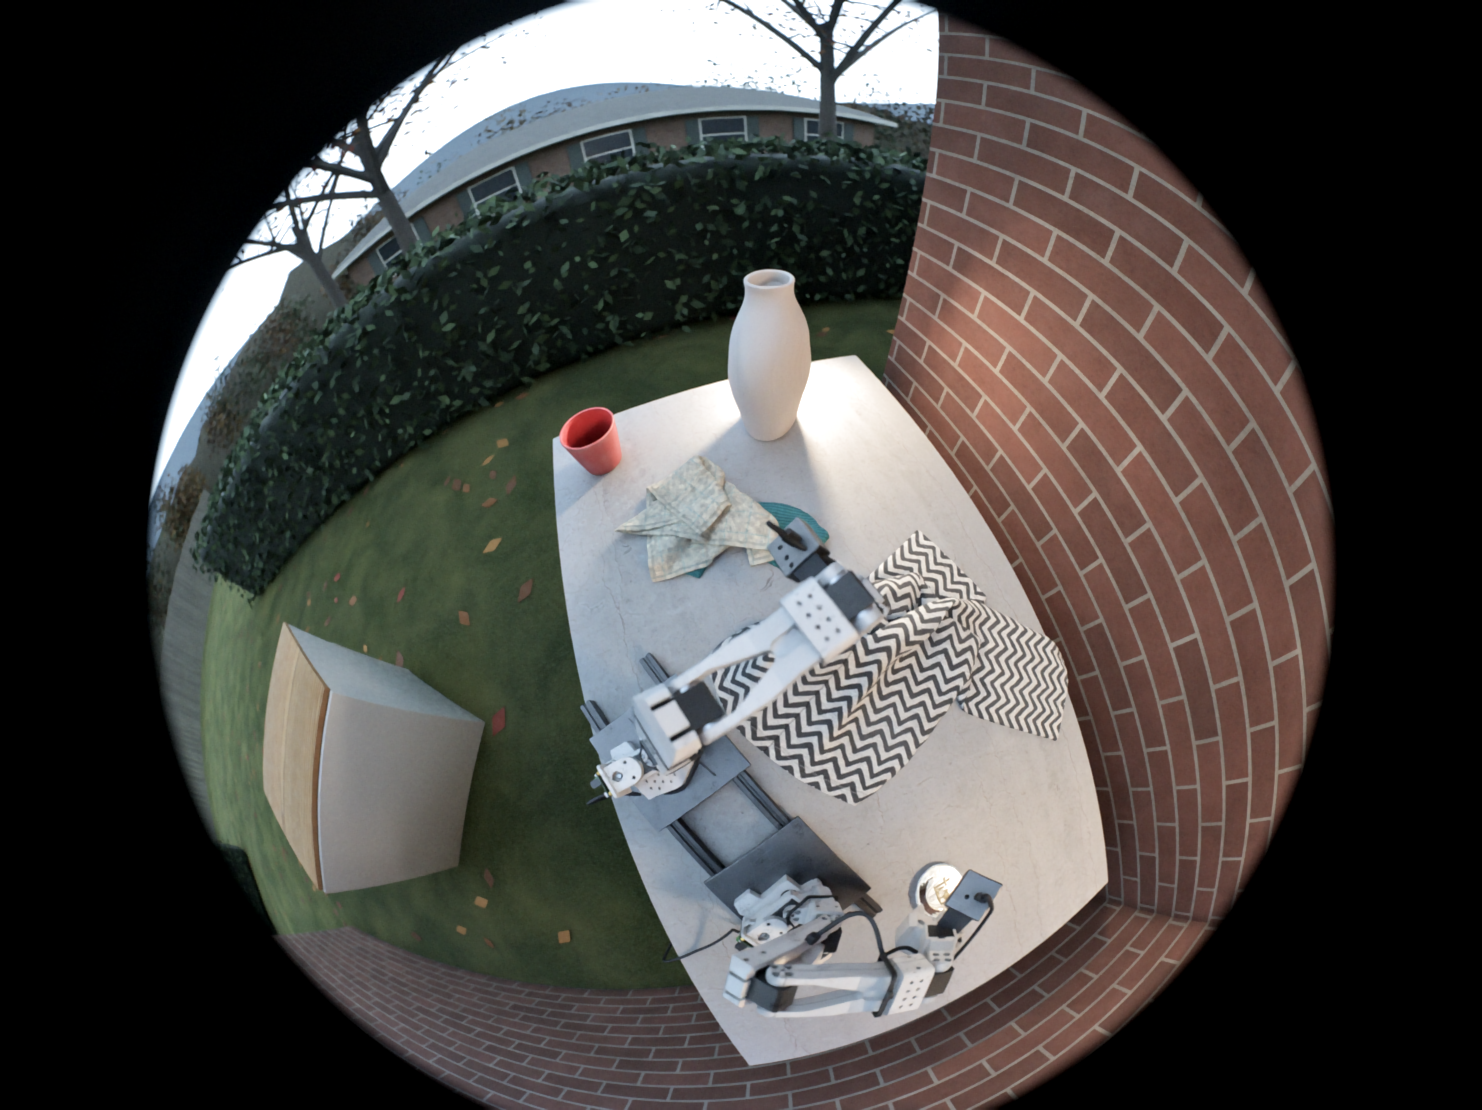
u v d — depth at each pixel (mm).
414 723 840
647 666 498
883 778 430
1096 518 441
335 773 479
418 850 738
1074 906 266
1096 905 344
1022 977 291
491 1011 400
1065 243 242
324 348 866
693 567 565
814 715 473
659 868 396
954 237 437
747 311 460
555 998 610
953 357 640
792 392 550
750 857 381
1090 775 377
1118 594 422
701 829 421
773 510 600
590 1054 312
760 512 570
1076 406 402
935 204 414
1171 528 283
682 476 610
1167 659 314
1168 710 303
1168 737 294
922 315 659
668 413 722
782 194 1402
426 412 1713
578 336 1906
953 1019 276
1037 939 256
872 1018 244
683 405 730
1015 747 425
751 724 474
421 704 955
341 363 1059
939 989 127
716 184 1270
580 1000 625
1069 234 223
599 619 550
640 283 1743
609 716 490
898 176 1298
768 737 466
